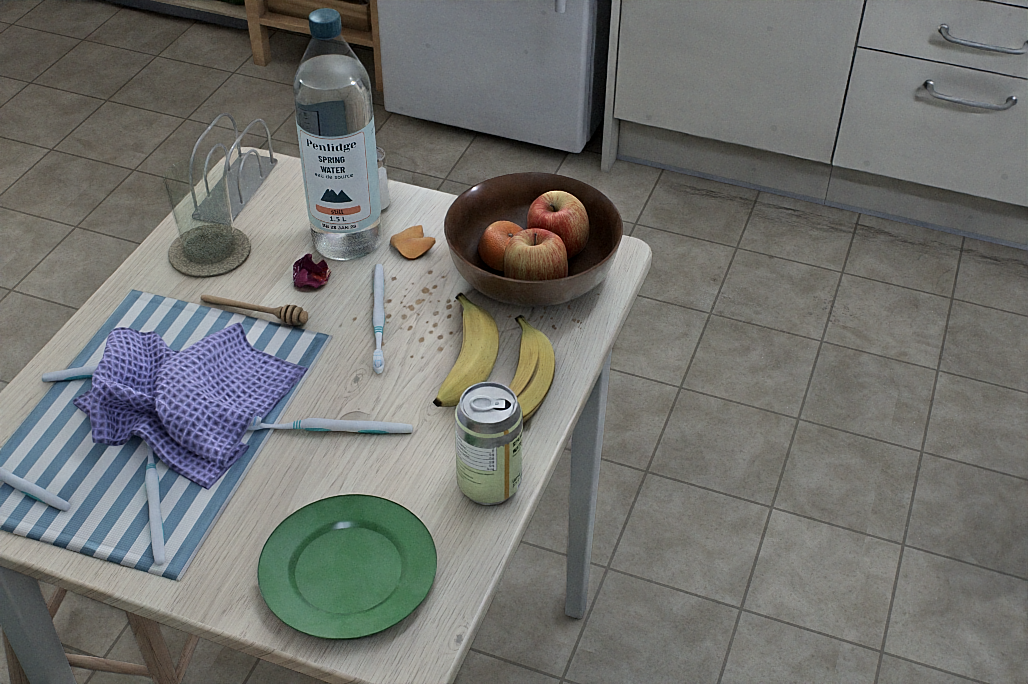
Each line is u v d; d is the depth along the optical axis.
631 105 2.817
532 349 1.398
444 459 1.328
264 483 1.303
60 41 3.380
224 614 1.186
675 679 1.985
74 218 2.823
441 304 1.505
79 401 1.378
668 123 2.812
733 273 2.701
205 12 3.398
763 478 2.286
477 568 1.227
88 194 2.888
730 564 2.147
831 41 2.548
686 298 2.641
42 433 1.348
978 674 1.994
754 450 2.335
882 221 2.835
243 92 3.202
